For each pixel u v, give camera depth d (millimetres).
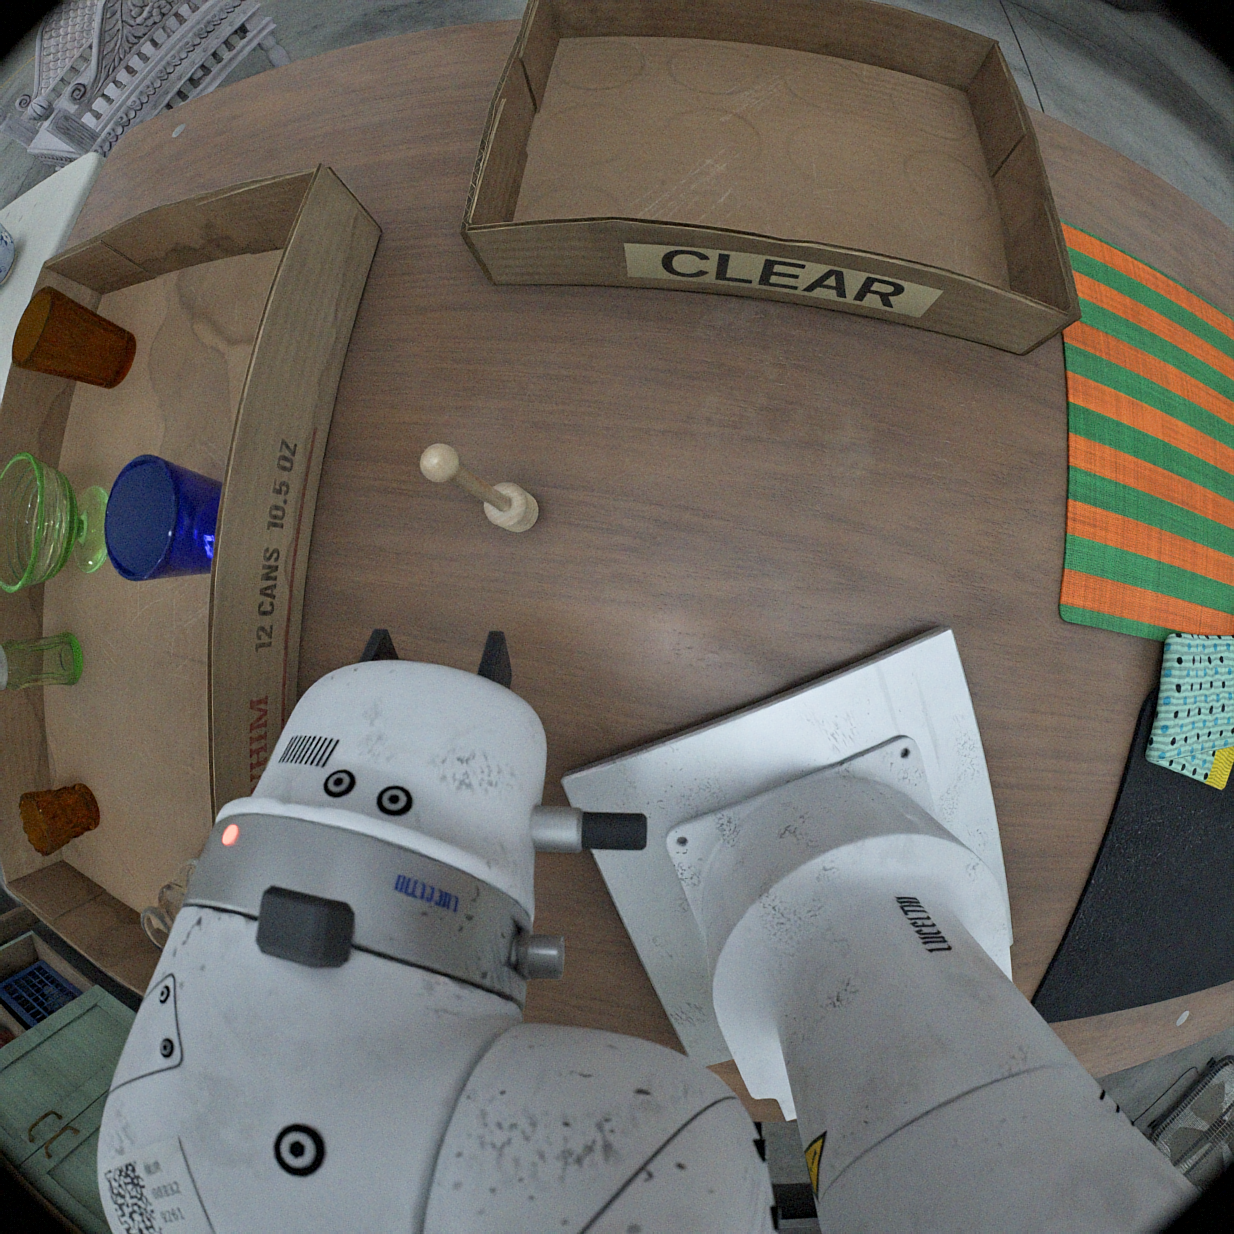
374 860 85
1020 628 254
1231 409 228
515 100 229
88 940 250
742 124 252
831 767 247
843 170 248
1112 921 246
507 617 276
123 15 454
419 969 77
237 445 210
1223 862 234
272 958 67
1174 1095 890
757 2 209
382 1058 62
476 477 198
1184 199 221
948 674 243
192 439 286
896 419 256
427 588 279
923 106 240
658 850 258
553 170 262
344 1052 61
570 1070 63
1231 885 233
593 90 258
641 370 267
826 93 246
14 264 316
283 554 260
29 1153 391
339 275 249
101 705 301
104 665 299
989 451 252
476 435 275
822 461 261
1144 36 751
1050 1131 57
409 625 281
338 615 284
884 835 175
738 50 249
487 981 86
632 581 270
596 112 259
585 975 279
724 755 254
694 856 251
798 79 247
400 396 277
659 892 258
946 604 257
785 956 173
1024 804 256
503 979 90
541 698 276
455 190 272
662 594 269
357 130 276
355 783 106
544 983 282
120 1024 1004
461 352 274
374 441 279
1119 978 245
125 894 308
